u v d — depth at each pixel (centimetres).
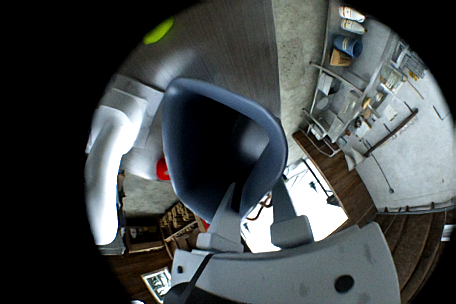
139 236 98.6
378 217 157.1
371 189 175.3
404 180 83.0
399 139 72.5
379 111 84.1
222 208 7.9
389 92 49.9
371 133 121.0
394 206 114.6
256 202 8.4
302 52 66.4
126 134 5.9
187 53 7.2
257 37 11.1
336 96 141.9
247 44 12.4
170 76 9.3
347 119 99.2
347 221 179.6
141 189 86.8
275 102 37.1
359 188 192.2
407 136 56.5
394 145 85.8
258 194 8.0
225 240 6.1
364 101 65.9
